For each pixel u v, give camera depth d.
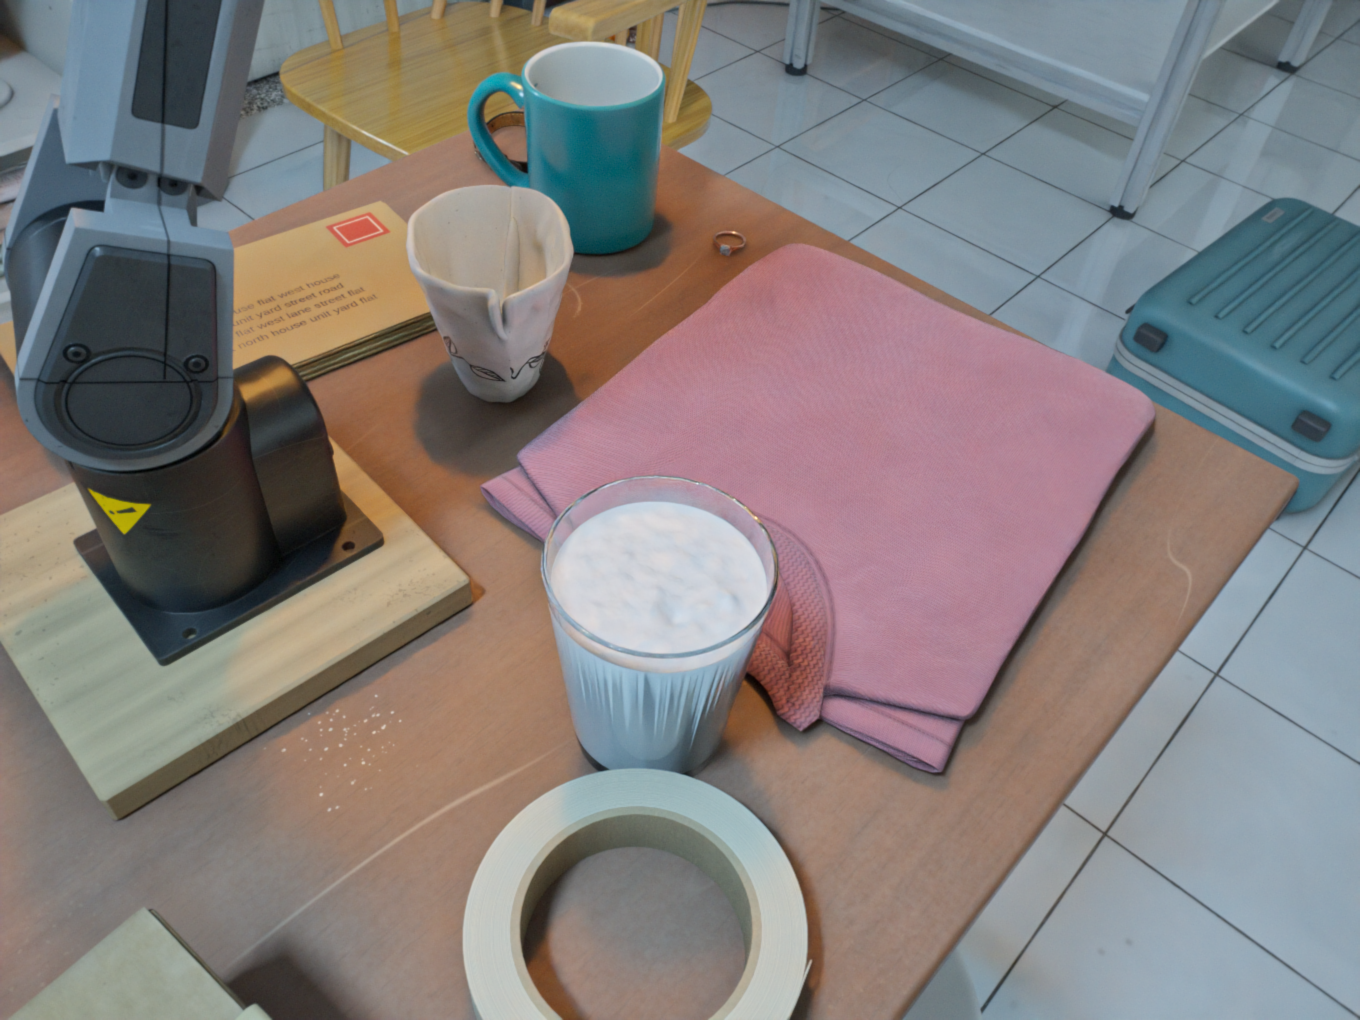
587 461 0.524
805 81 2.431
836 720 0.440
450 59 1.443
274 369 0.429
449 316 0.507
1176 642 0.489
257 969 0.369
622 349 0.602
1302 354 1.497
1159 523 0.537
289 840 0.400
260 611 0.445
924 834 0.417
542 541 0.498
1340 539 1.571
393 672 0.451
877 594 0.482
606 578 0.376
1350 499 1.629
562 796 0.391
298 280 0.605
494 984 0.346
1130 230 2.097
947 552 0.498
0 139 1.548
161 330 0.336
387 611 0.451
